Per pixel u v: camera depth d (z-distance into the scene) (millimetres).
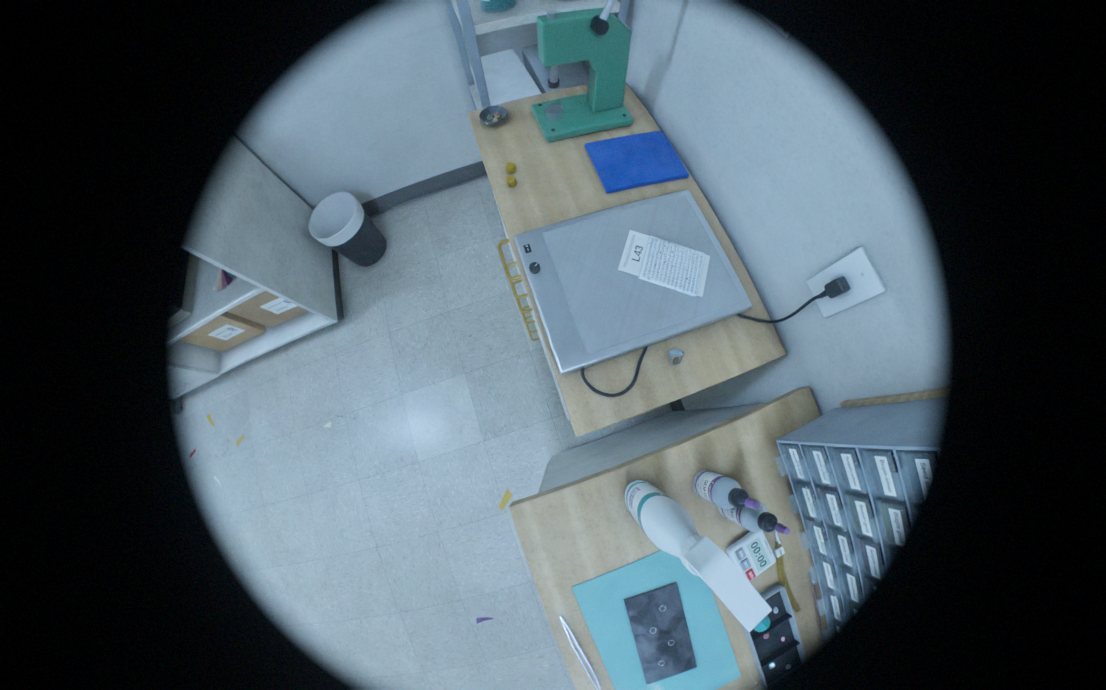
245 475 1154
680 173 590
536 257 527
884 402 338
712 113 490
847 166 302
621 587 413
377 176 1247
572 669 383
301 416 1221
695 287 501
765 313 531
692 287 499
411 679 963
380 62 802
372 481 1160
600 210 581
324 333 1308
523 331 1299
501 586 1069
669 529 288
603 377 507
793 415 469
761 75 356
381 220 1443
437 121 1111
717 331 524
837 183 326
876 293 321
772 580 408
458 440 1199
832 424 369
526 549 429
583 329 495
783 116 358
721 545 425
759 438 461
